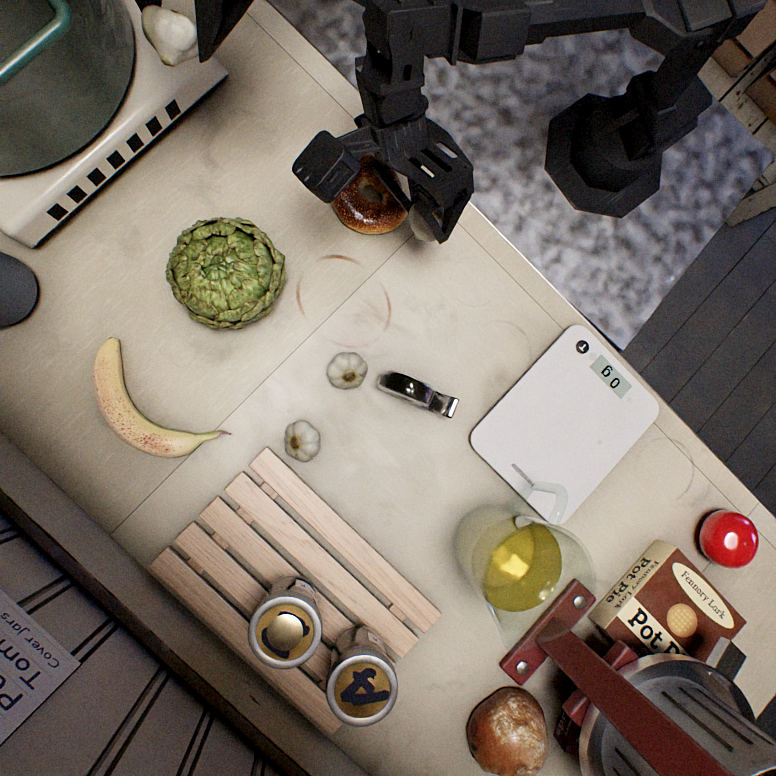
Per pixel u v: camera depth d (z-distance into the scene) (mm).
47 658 430
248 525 643
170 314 663
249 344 672
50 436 639
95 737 408
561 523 690
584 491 695
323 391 680
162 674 538
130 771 408
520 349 713
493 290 713
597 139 818
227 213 677
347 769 631
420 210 510
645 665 564
